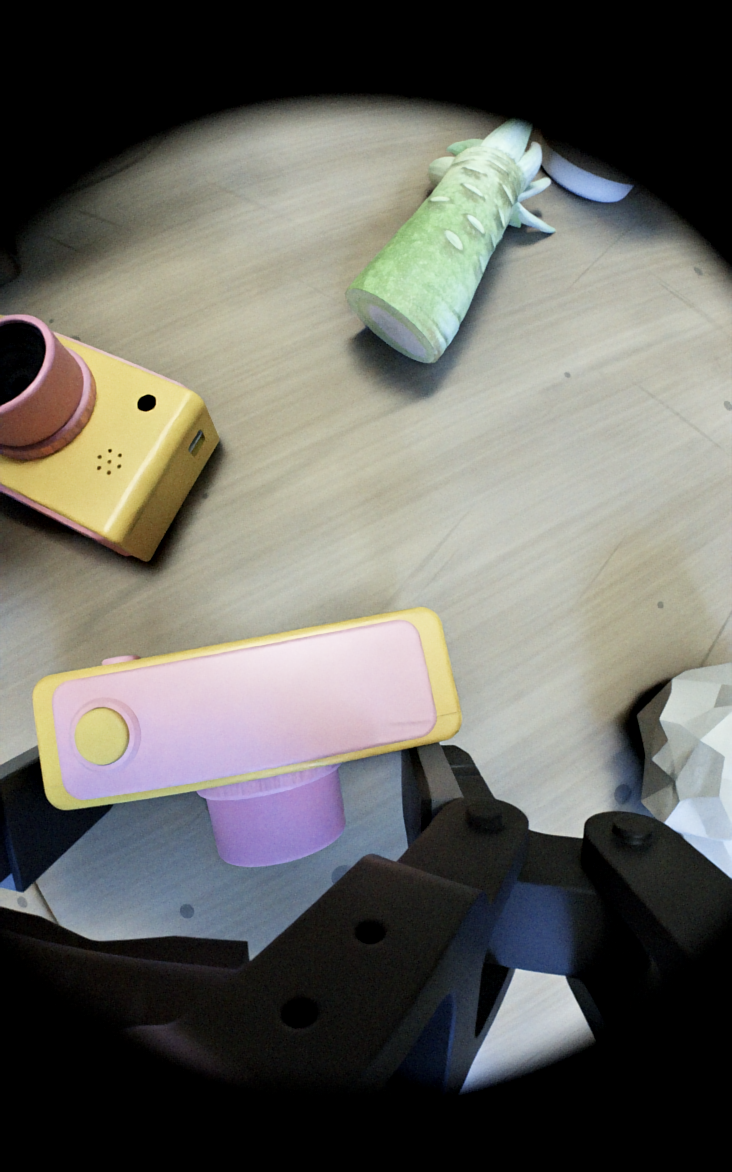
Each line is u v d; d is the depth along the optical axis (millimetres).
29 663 121
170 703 77
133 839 116
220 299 143
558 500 137
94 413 106
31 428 95
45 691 78
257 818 82
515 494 137
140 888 114
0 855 67
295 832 83
